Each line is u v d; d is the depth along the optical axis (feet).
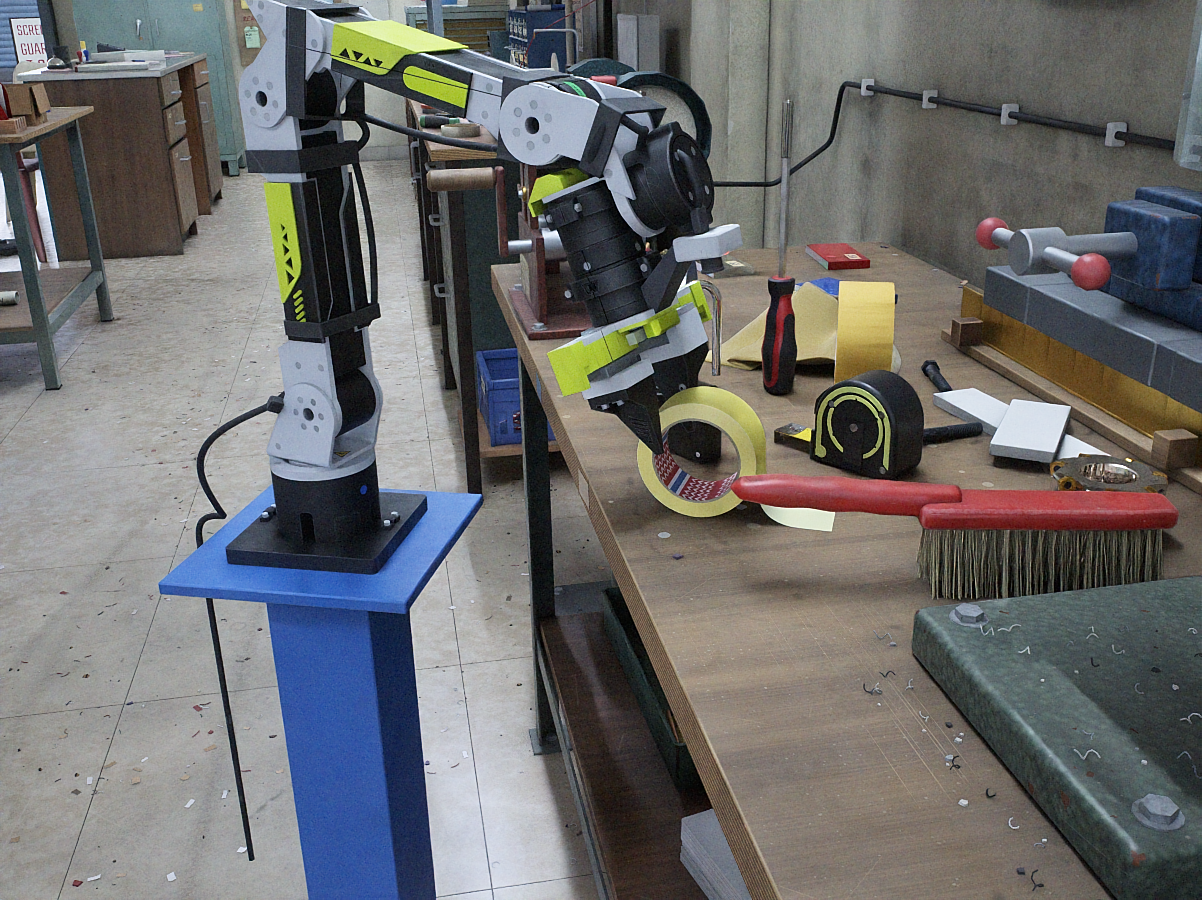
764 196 7.857
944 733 2.054
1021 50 4.601
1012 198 4.763
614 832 4.621
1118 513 2.435
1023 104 4.621
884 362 3.509
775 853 1.780
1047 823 1.830
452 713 6.720
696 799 4.798
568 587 8.032
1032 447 3.117
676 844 4.549
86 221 14.533
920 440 3.110
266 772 6.248
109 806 6.013
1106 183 4.136
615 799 4.808
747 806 1.883
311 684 3.626
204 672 7.183
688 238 2.634
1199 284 1.666
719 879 4.156
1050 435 3.196
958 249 5.253
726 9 7.462
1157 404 3.186
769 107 7.609
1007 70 4.715
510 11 13.348
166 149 18.186
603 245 2.739
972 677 2.044
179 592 3.334
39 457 10.611
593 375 2.685
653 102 2.753
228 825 5.855
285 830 5.811
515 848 5.655
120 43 25.316
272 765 6.303
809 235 7.093
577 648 5.912
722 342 4.321
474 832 5.768
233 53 27.312
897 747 2.019
